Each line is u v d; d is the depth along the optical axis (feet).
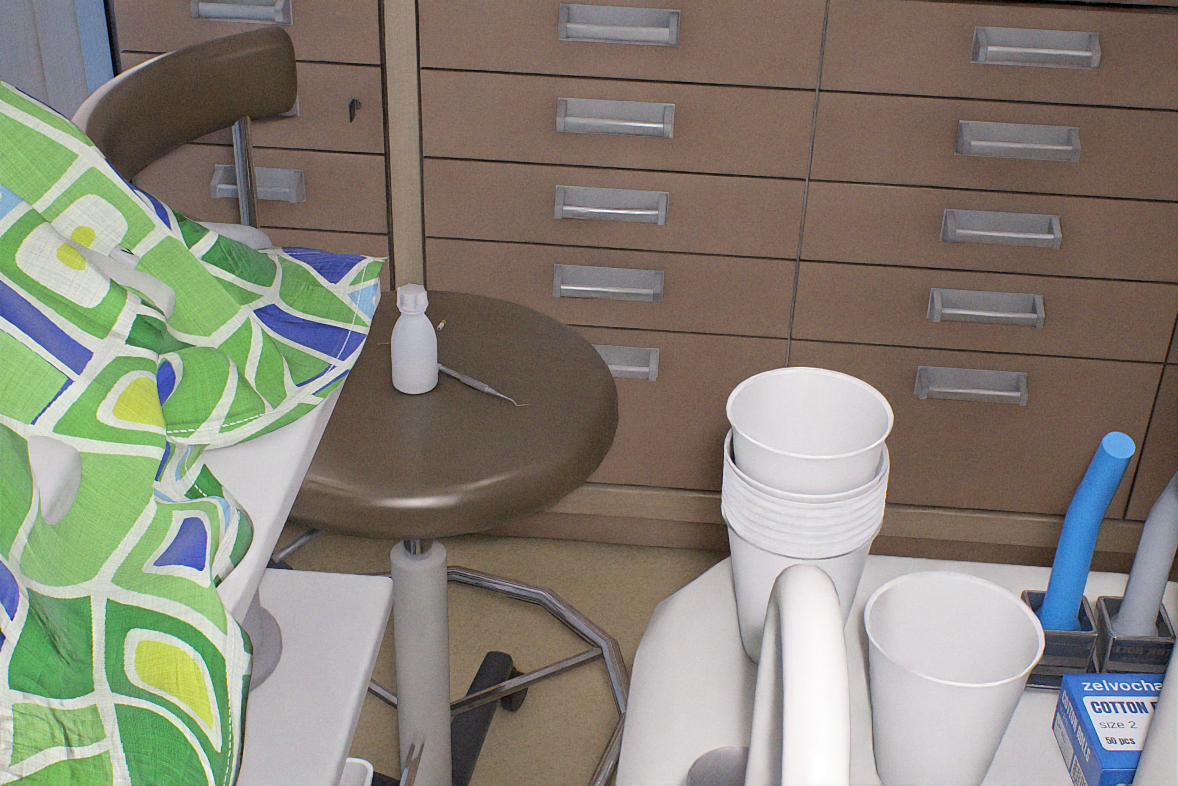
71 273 2.225
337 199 6.270
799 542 2.032
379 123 6.081
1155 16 5.623
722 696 2.173
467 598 6.844
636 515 6.958
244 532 2.149
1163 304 6.230
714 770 1.930
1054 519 6.804
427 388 4.215
